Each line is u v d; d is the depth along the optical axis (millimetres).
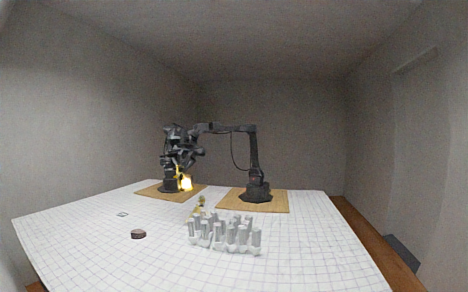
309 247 543
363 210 2347
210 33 1953
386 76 1709
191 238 575
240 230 533
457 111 604
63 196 1143
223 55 2623
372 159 2230
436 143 1005
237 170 3977
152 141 2634
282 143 3737
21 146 729
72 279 252
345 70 2860
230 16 1611
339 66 2723
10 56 480
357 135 2833
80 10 999
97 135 1629
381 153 1964
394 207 1601
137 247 514
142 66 2296
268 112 3791
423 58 986
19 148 707
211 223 623
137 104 2275
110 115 1811
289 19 1608
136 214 785
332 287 328
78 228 521
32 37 655
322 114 3521
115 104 1878
